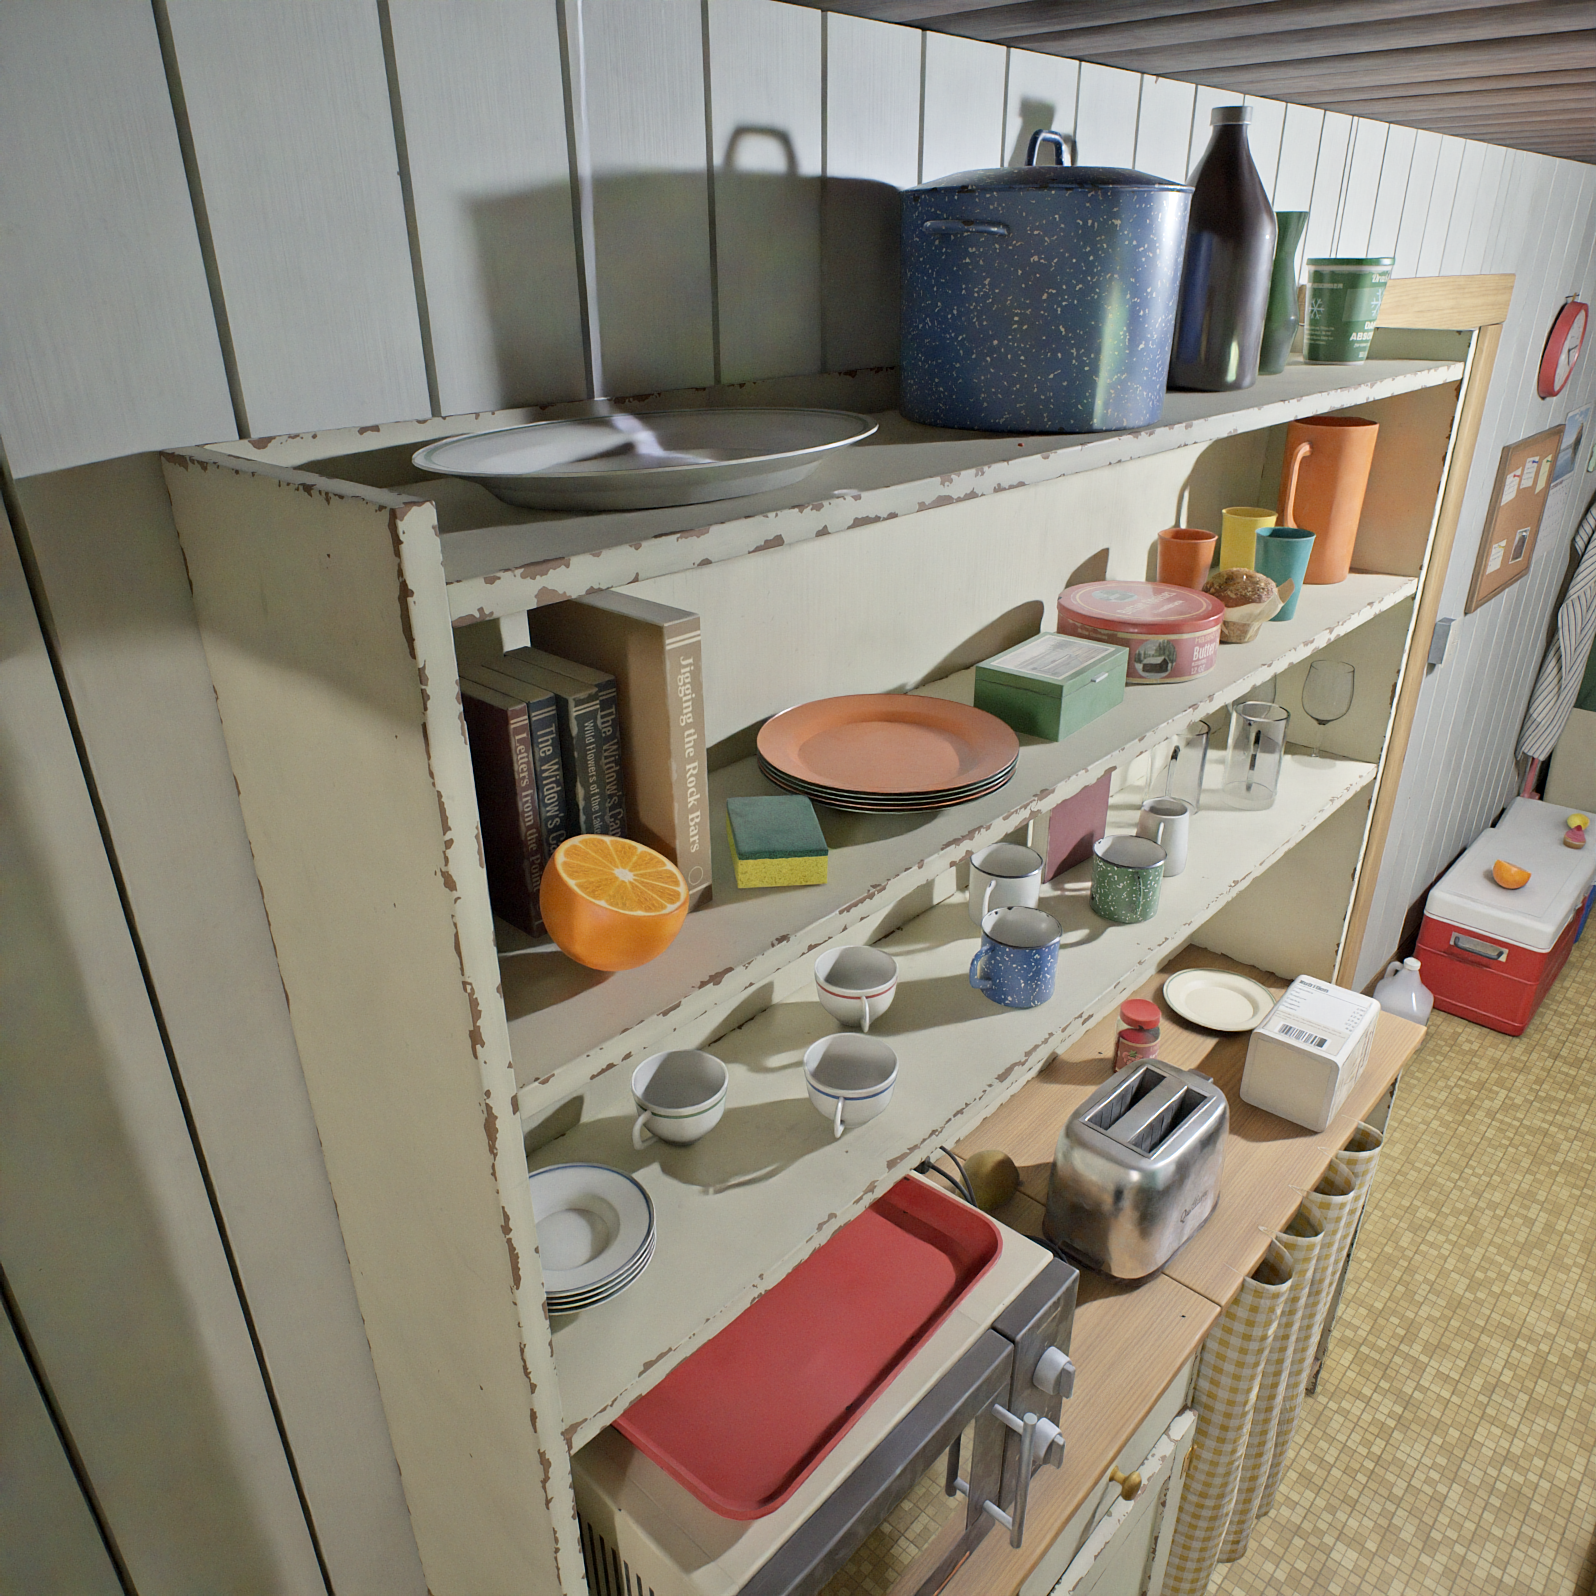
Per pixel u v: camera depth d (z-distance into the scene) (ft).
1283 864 6.702
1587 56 4.007
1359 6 3.156
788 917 2.849
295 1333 3.128
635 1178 3.442
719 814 3.371
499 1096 2.213
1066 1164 4.863
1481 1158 9.773
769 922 2.828
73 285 2.096
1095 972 4.404
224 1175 2.836
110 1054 2.545
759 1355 3.503
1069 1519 4.031
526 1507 2.807
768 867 2.944
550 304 2.809
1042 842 4.938
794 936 2.776
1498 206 7.743
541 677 2.694
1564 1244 8.916
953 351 3.256
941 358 3.293
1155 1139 5.019
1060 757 3.728
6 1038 2.378
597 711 2.646
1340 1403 7.706
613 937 2.465
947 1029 4.091
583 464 2.737
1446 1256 8.825
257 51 2.202
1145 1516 4.988
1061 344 3.147
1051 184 2.974
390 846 2.108
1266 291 4.113
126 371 2.197
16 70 1.951
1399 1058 6.245
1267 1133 5.727
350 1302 3.237
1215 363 4.140
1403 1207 9.283
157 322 2.211
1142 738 3.889
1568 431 11.063
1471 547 9.701
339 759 2.140
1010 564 4.561
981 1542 3.917
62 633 2.244
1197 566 4.906
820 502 2.413
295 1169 2.981
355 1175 2.879
